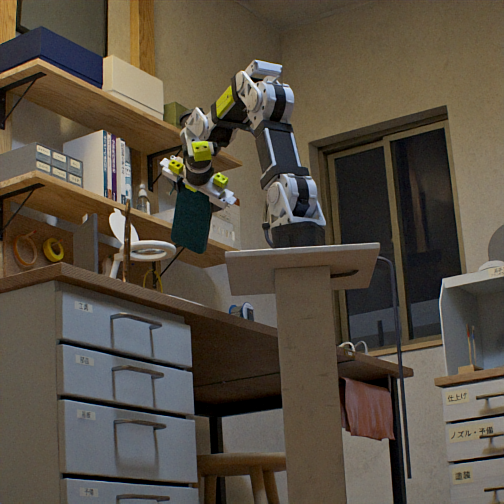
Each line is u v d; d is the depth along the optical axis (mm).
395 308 2033
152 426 2059
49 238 3007
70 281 1993
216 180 2553
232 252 1937
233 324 2404
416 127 4250
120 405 2090
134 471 2032
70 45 2987
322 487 1905
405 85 4214
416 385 3933
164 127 3305
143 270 3354
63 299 1960
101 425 1979
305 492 1903
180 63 3868
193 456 2202
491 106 4001
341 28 4428
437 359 3911
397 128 4281
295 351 1973
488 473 3107
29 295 2000
